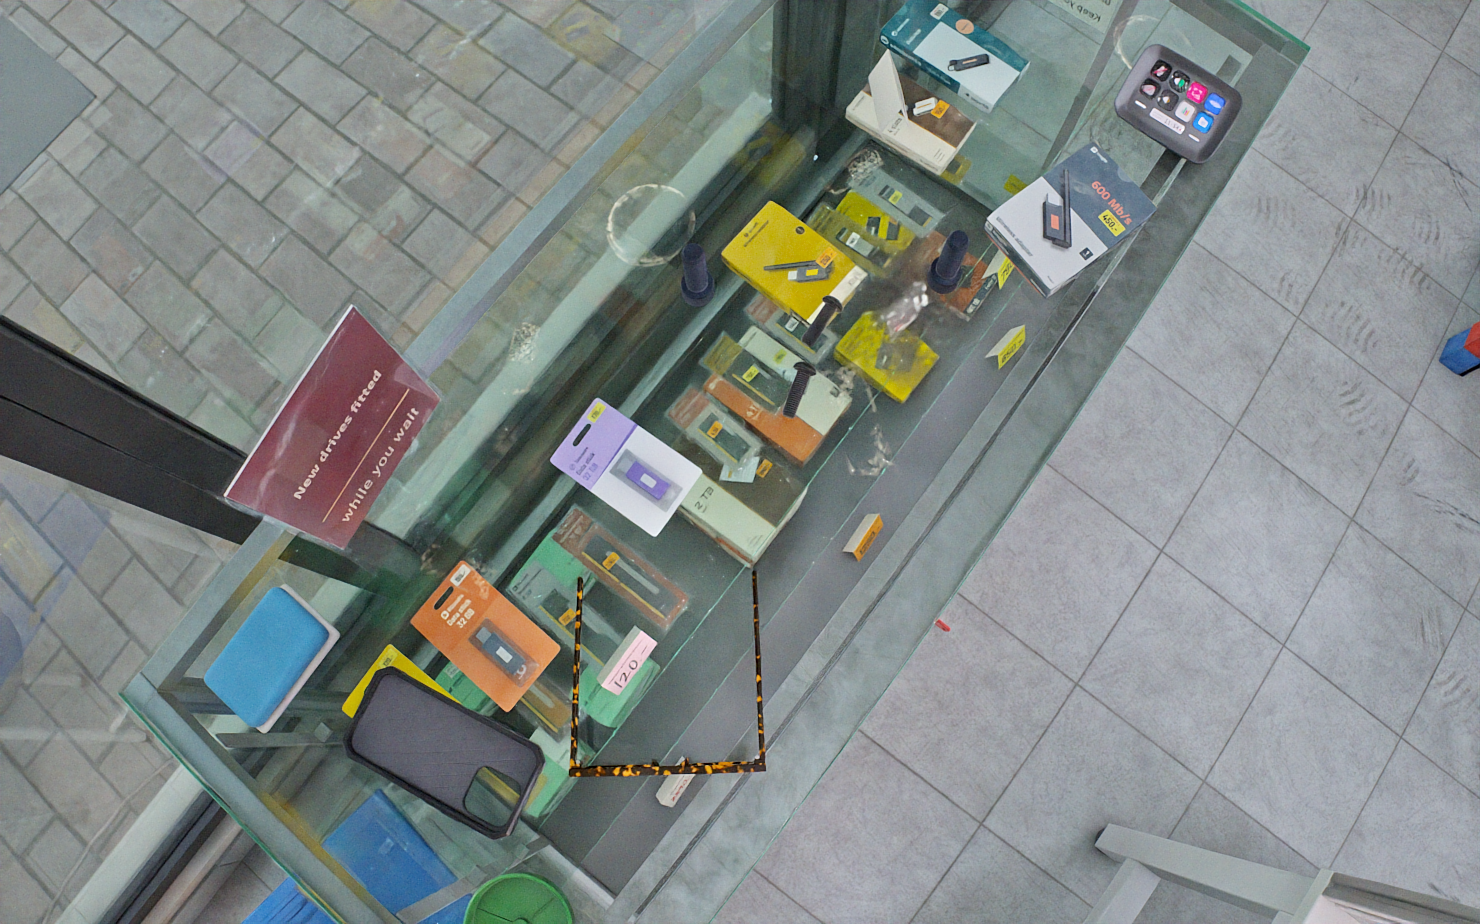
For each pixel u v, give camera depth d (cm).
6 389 65.4
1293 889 95.1
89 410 74.2
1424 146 193.3
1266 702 162.6
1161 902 153.9
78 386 71.6
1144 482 173.8
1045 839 157.4
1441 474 173.2
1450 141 193.6
